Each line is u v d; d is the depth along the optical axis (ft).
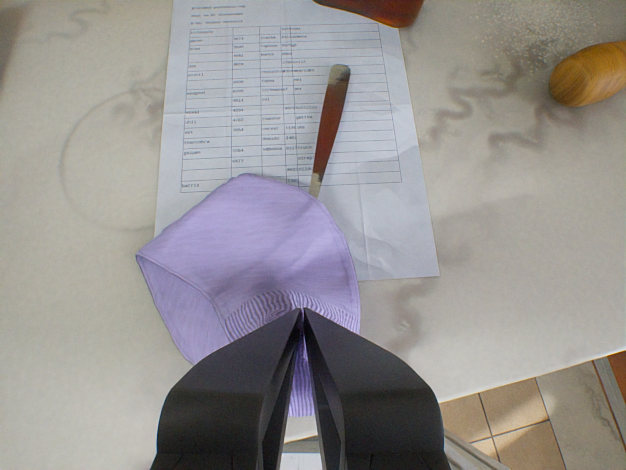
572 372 3.470
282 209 0.697
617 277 0.717
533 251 0.729
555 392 3.414
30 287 0.685
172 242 0.671
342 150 0.782
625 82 0.748
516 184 0.772
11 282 0.687
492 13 0.911
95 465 0.602
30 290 0.684
